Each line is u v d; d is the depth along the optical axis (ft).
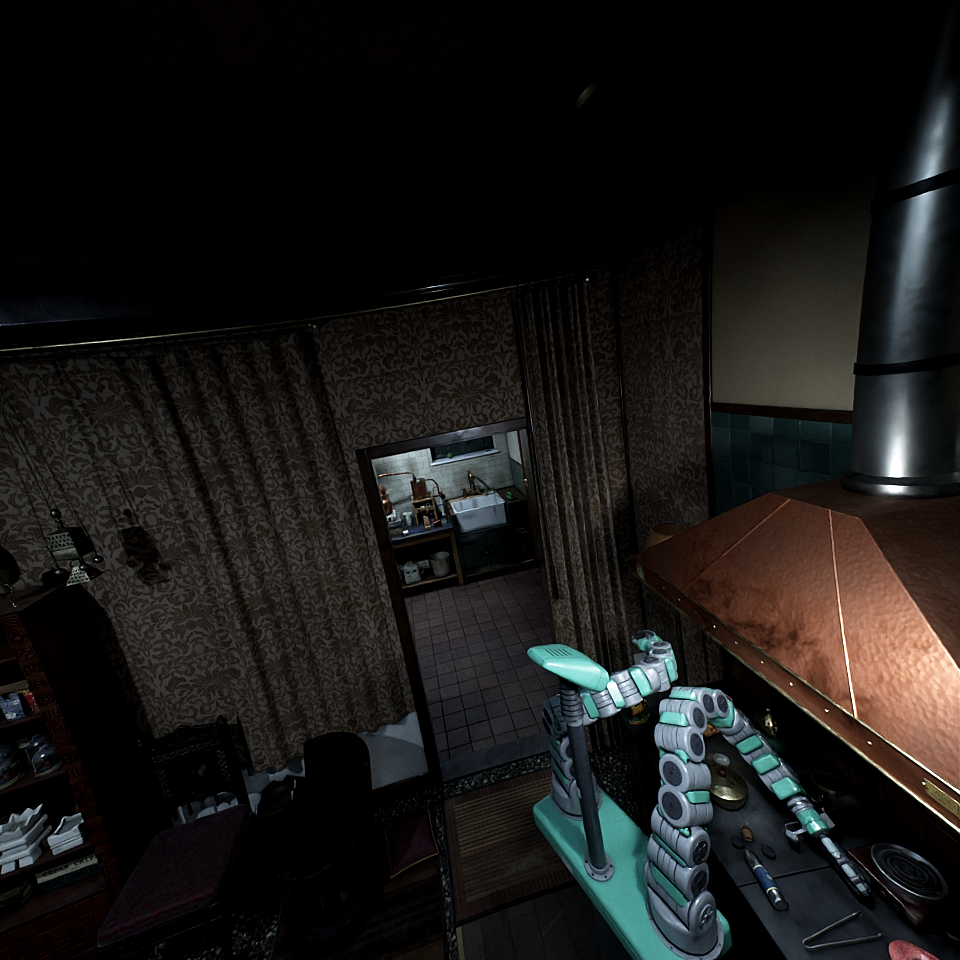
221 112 2.885
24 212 3.102
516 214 5.753
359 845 7.988
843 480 4.100
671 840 4.754
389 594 9.085
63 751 7.664
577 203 5.862
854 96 3.706
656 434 8.053
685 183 5.972
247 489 8.027
